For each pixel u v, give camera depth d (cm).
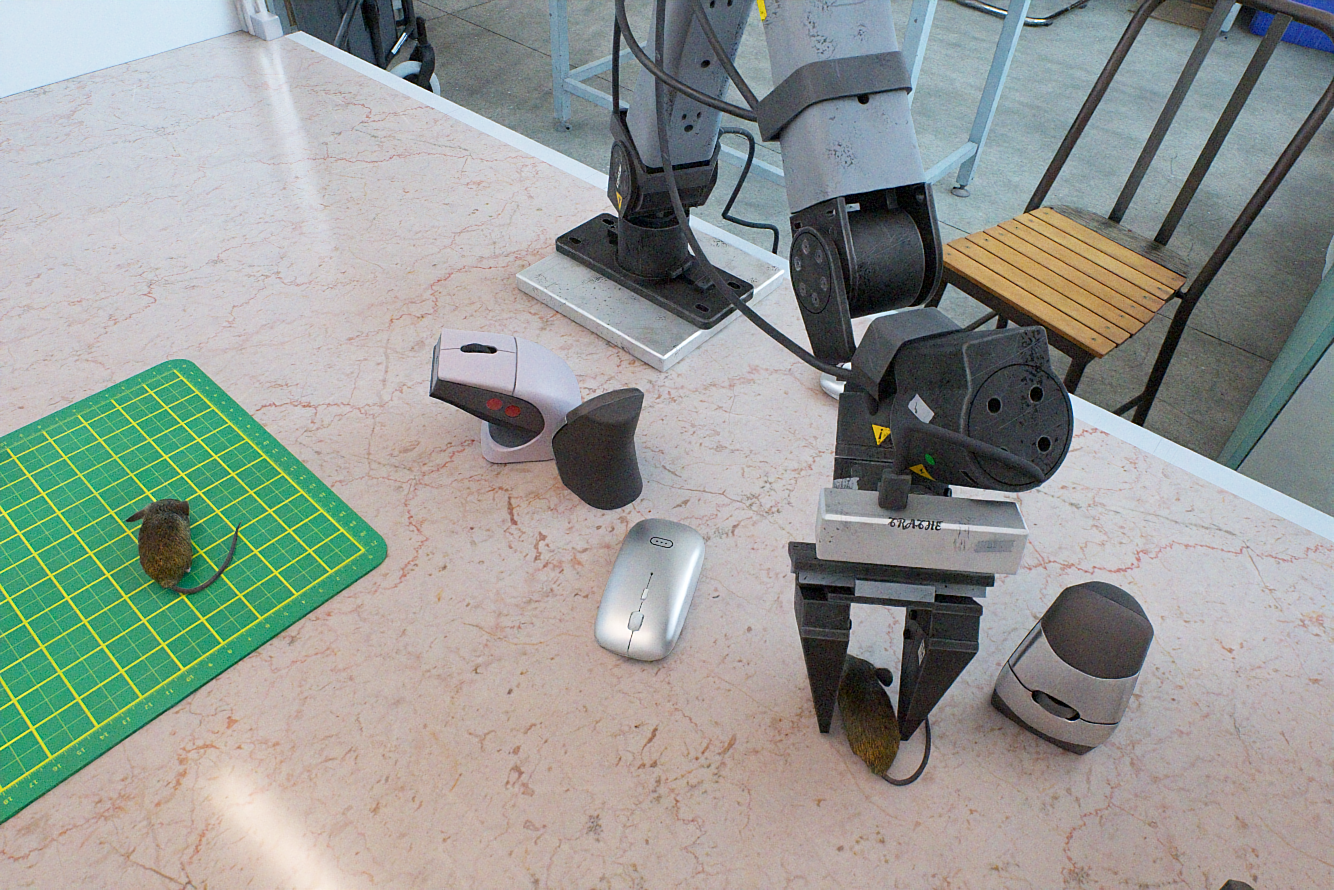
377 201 91.5
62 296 77.9
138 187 91.4
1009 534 37.9
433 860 45.8
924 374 40.2
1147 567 61.7
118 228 85.8
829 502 39.4
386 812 47.4
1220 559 62.5
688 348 75.4
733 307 77.2
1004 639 56.9
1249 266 246.3
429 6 358.3
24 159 94.4
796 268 47.0
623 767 49.8
